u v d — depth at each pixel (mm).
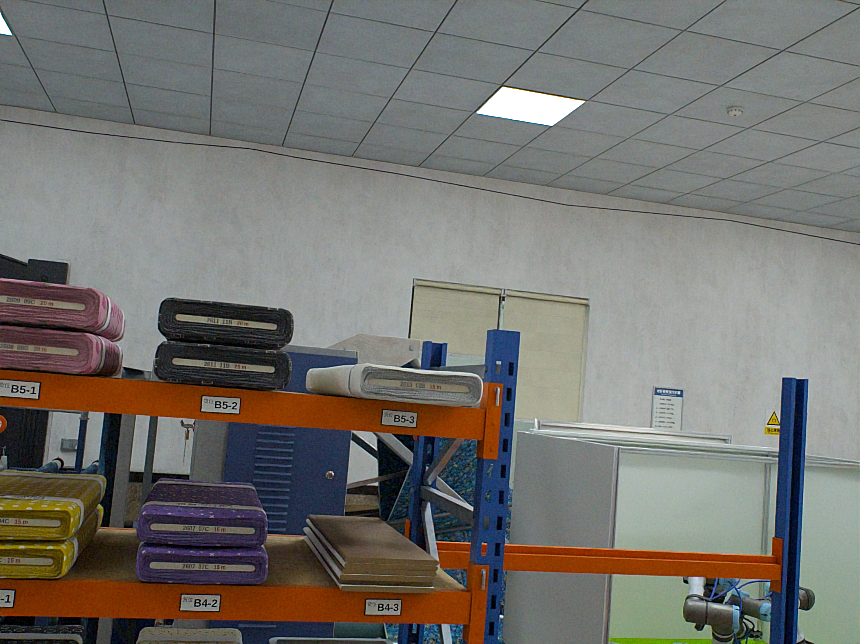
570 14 4594
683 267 8456
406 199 7808
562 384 8104
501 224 8018
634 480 4037
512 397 1743
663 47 4905
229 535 1592
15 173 7013
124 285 7166
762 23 4514
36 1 4986
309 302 7534
